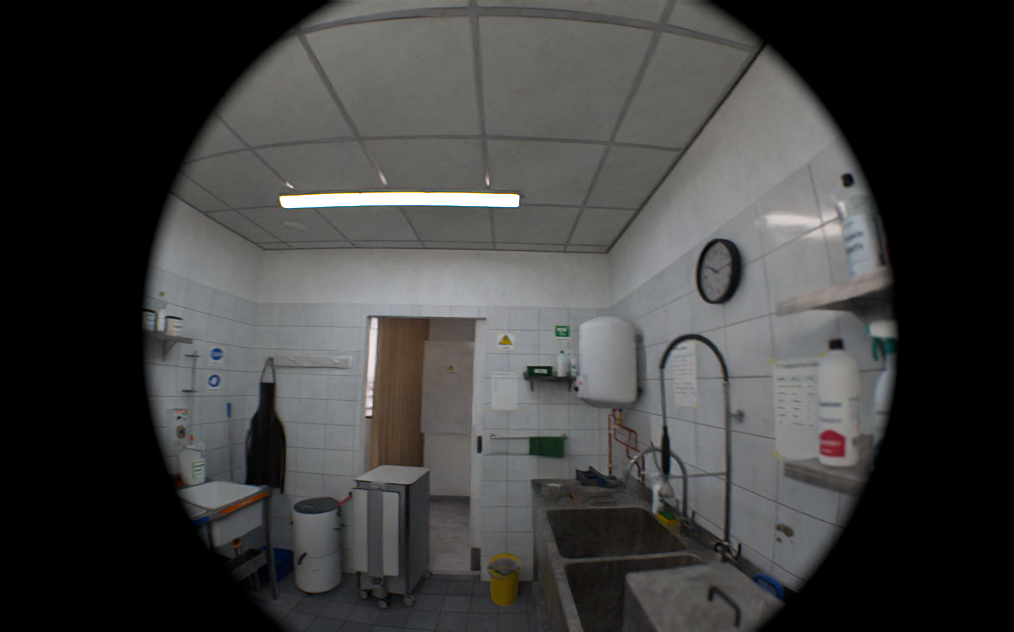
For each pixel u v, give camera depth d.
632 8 0.855
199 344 2.065
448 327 4.574
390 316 2.752
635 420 2.162
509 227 2.400
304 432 2.557
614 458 2.561
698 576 0.578
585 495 1.961
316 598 2.013
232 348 2.405
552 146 1.540
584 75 1.131
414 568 2.209
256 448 2.471
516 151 1.580
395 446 3.364
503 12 0.894
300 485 2.494
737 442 1.152
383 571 2.021
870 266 0.525
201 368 2.083
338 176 1.749
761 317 1.053
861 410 0.665
